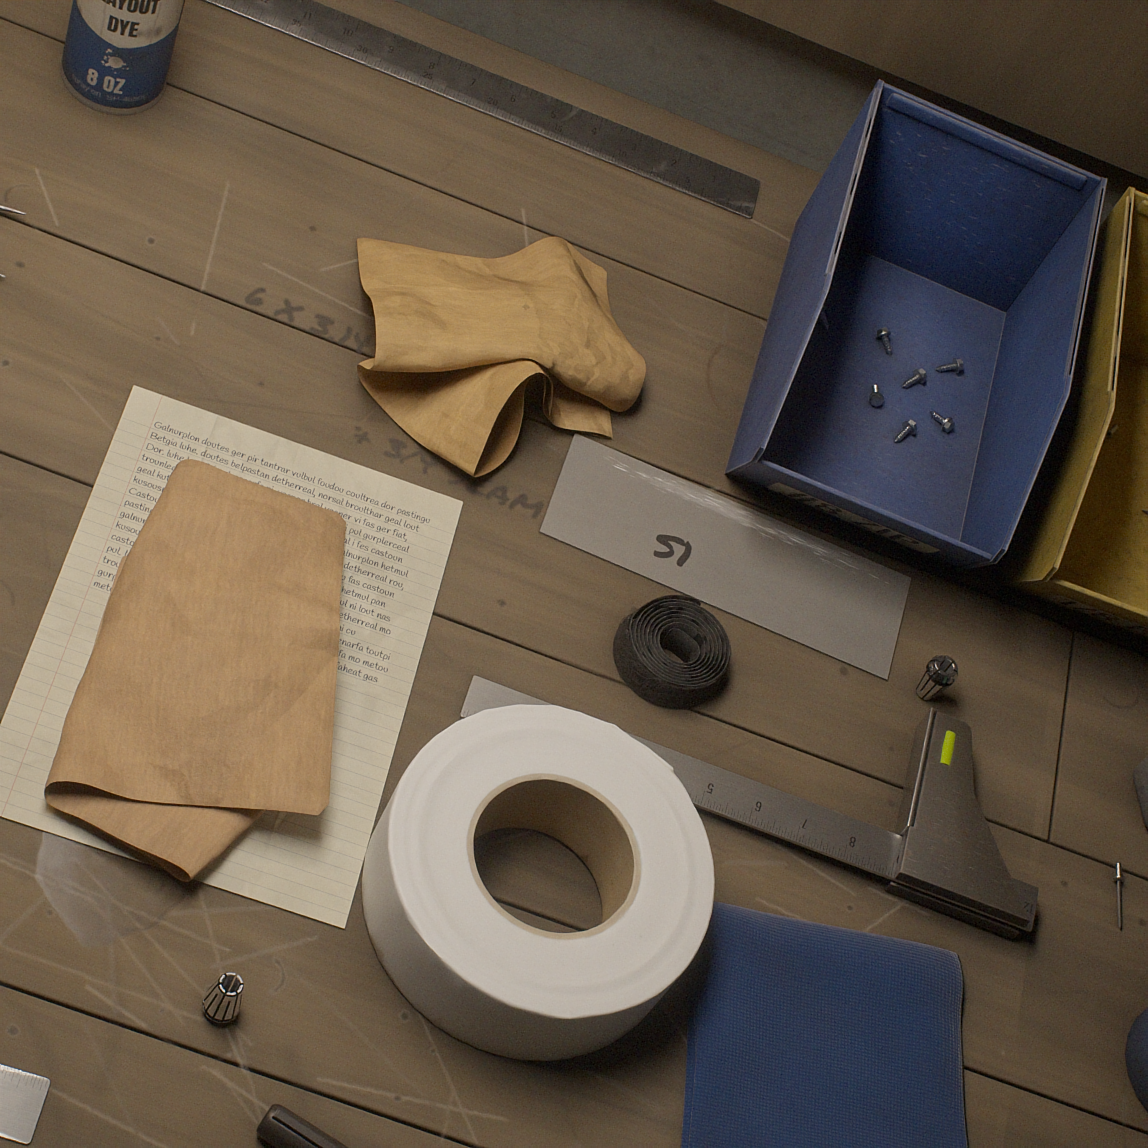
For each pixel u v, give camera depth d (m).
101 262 1.289
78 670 1.158
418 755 1.128
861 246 1.456
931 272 1.458
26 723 1.135
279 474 1.251
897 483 1.371
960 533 1.366
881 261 1.459
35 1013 1.066
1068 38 1.354
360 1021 1.110
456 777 1.129
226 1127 1.065
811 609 1.309
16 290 1.263
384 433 1.286
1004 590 1.359
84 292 1.275
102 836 1.117
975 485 1.377
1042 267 1.425
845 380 1.400
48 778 1.106
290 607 1.168
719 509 1.326
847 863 1.223
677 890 1.132
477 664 1.229
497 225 1.387
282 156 1.365
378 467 1.274
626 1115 1.125
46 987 1.073
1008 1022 1.213
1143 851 1.294
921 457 1.387
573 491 1.302
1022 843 1.273
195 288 1.300
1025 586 1.335
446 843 1.109
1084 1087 1.207
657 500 1.316
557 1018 1.082
